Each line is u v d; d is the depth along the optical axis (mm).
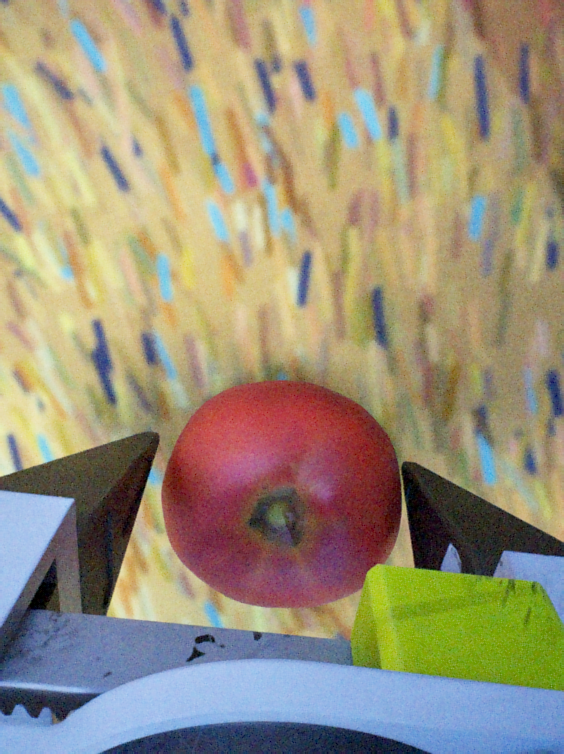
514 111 161
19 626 66
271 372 176
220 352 175
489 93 161
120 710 50
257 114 165
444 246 168
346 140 165
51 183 170
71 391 179
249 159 167
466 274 169
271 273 171
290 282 171
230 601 187
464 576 65
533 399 173
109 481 109
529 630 59
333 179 166
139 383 178
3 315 177
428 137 163
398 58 161
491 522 114
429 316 171
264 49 162
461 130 163
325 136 165
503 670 54
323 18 160
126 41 163
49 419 181
